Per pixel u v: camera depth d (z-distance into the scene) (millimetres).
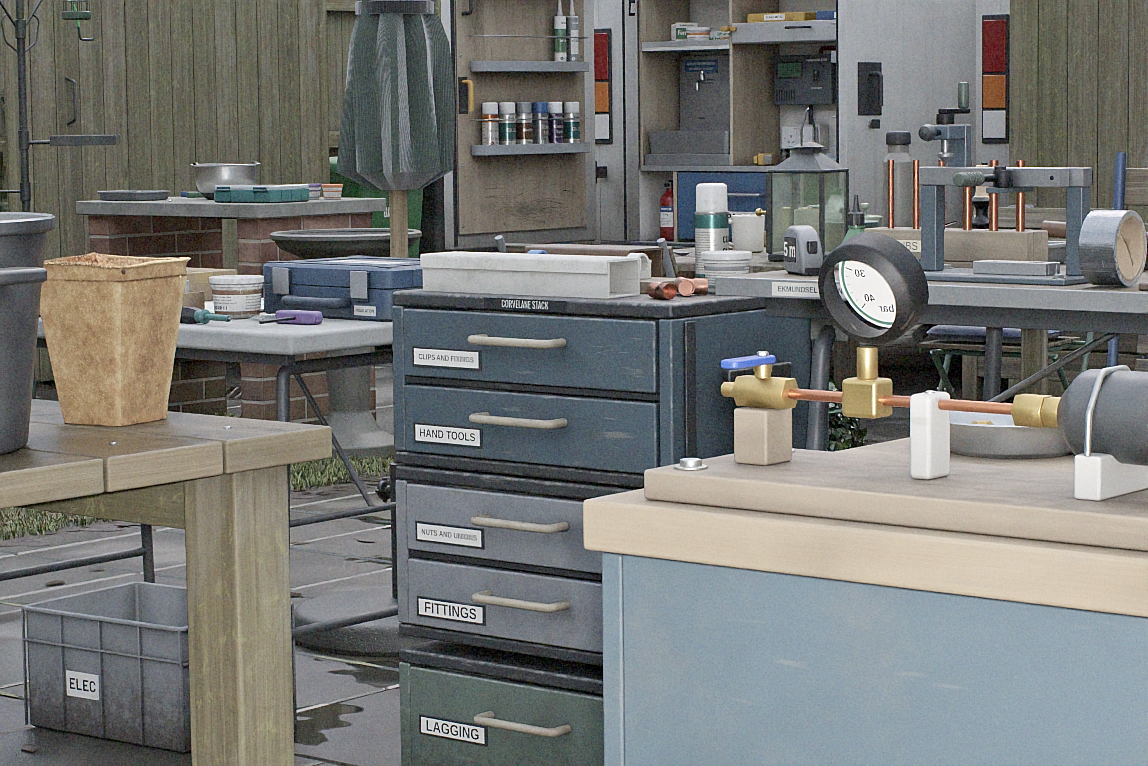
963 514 1408
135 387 2462
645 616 1531
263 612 2434
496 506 3965
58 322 2460
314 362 4347
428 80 5361
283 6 11220
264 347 4226
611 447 3816
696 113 10965
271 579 2440
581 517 3863
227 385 10673
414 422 4054
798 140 10625
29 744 4588
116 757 4505
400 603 4114
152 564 5179
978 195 6602
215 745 2444
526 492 3934
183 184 10837
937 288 3383
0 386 2235
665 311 3738
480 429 3970
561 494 3889
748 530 1476
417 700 4104
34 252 2259
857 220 3530
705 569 1500
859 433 4844
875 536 1423
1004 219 7332
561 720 3921
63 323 2457
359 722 4748
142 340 2459
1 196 11405
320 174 11449
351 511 4428
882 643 1429
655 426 3764
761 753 1487
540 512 3912
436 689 4076
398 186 5387
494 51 10219
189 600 2449
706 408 3809
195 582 2441
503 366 3932
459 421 3997
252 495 2415
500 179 10289
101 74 10465
